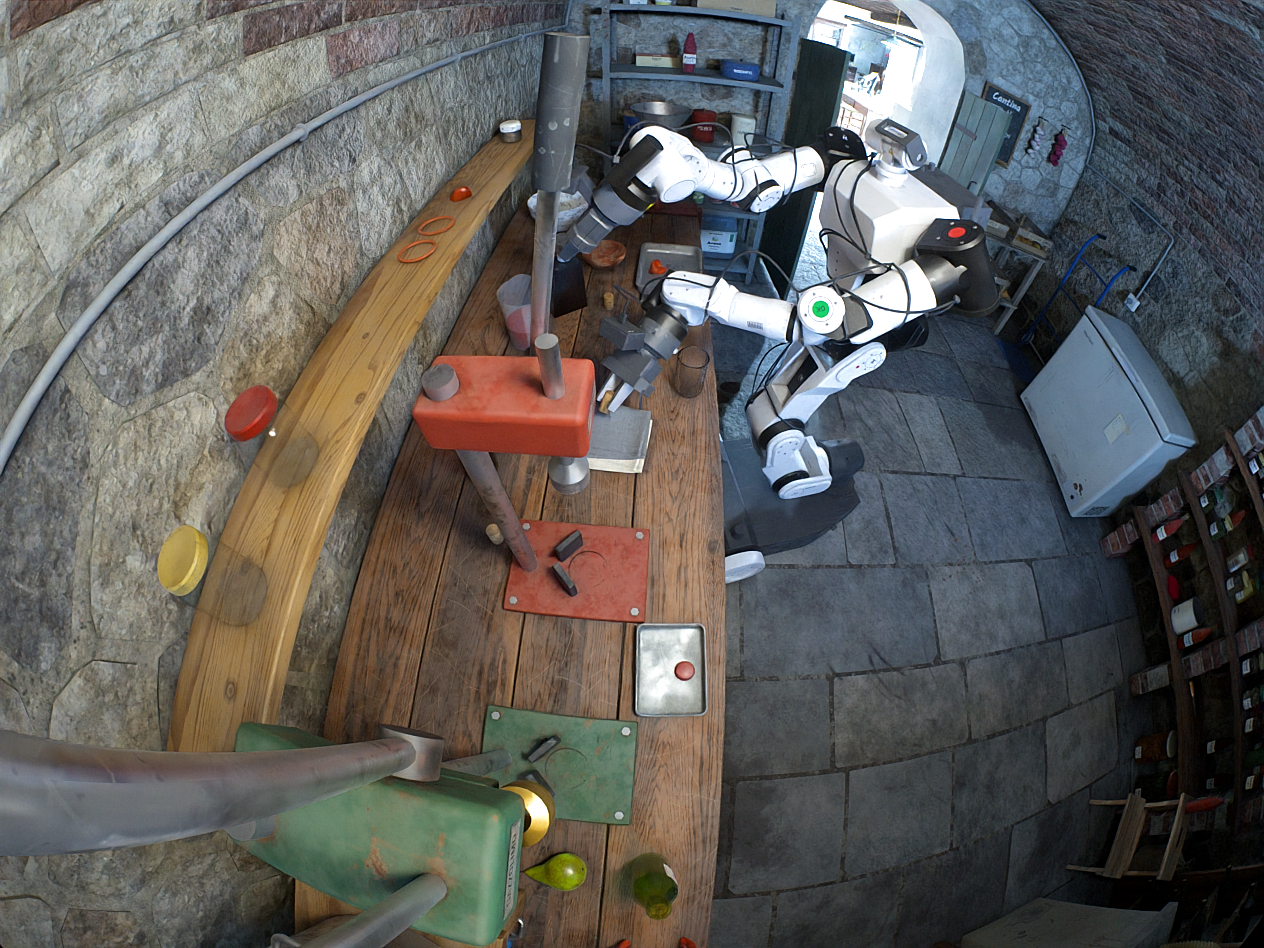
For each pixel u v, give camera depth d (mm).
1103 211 1466
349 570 710
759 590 1567
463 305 1161
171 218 268
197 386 363
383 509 801
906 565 1596
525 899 429
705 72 1678
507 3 926
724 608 705
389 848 122
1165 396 1092
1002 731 1146
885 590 1541
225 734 275
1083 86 1052
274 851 108
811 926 833
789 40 1565
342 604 678
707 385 978
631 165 564
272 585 373
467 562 748
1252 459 525
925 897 811
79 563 196
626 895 442
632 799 527
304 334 549
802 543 1575
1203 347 893
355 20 407
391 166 680
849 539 1671
